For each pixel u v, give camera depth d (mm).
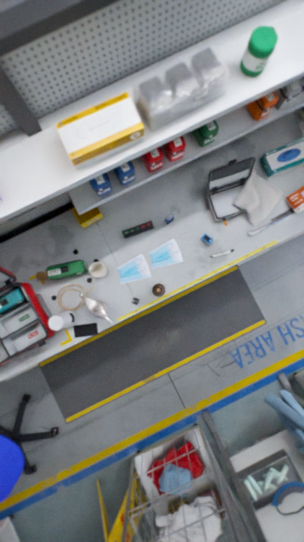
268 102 1166
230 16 930
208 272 1660
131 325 2532
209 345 2521
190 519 1636
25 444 2485
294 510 1464
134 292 1655
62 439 2486
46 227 1678
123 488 2462
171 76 874
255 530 1447
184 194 1685
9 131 952
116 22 766
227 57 969
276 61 967
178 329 2529
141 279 1659
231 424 2488
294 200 1633
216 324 2530
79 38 760
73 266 1541
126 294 1654
